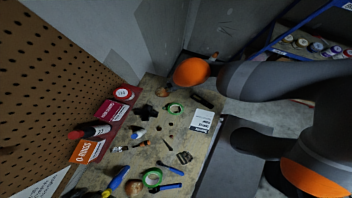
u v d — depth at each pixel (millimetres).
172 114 680
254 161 704
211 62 384
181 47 1636
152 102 728
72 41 243
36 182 324
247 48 1337
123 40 422
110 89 452
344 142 140
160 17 612
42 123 263
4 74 175
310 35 945
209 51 1647
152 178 633
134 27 446
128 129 676
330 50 852
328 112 155
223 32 1256
